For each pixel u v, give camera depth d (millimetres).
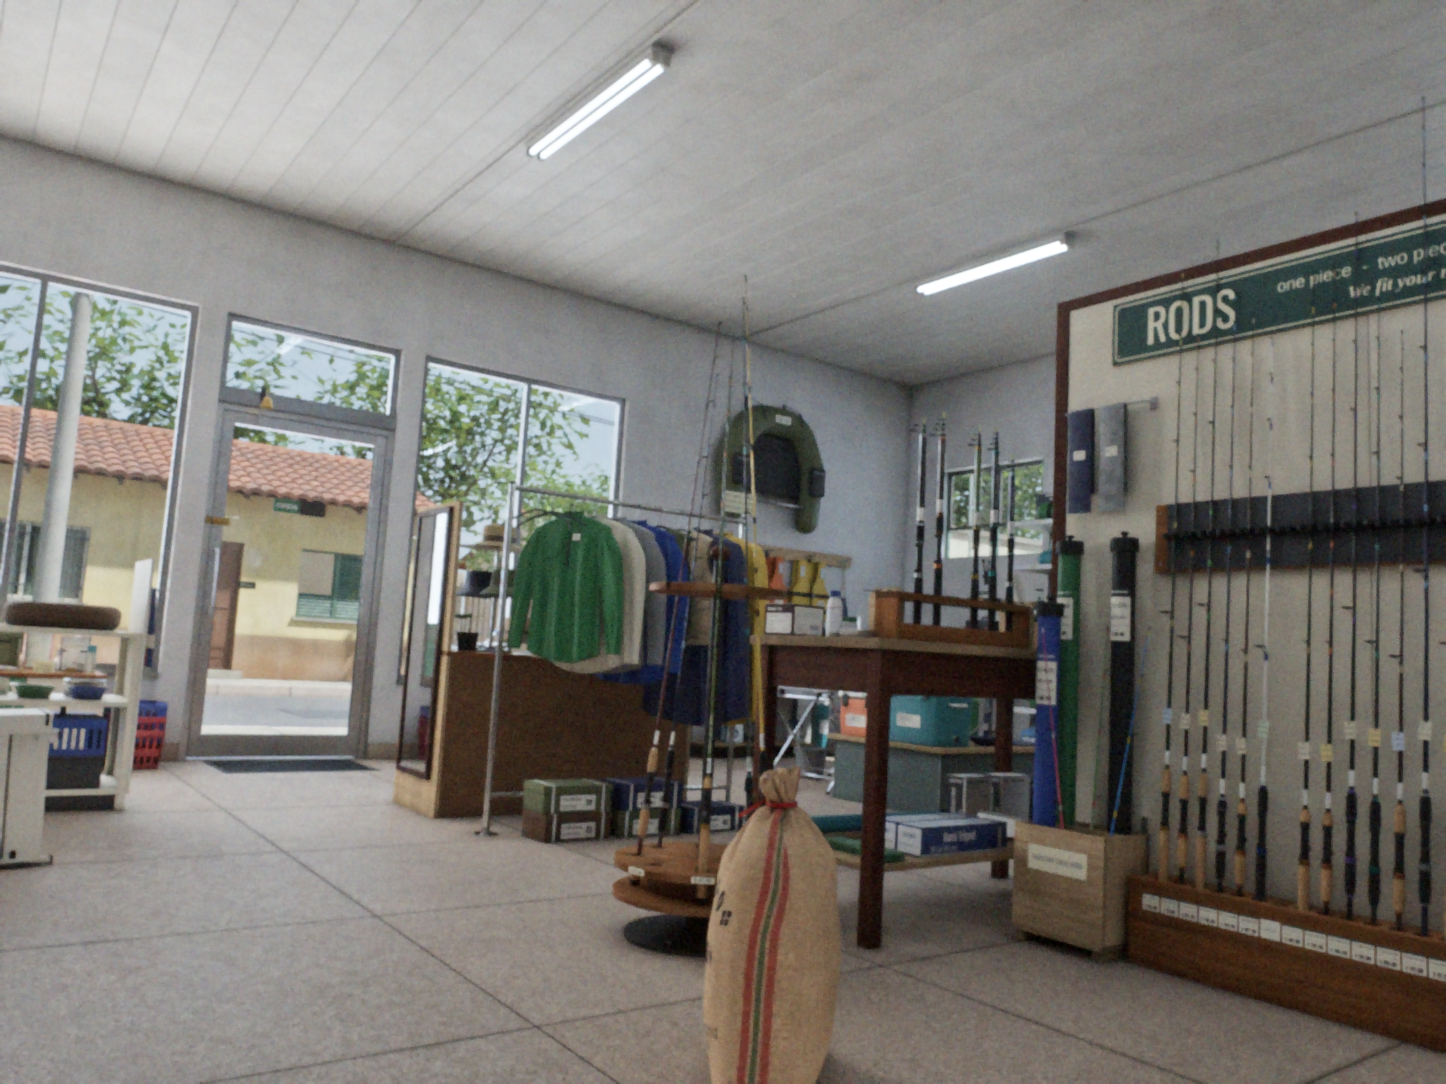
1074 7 4181
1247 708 2902
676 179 5921
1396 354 2694
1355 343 2752
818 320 8239
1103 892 2937
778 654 3415
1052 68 4616
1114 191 5755
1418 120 4844
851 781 6142
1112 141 5217
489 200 6339
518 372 7611
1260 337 2988
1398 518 2615
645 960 2720
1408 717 2581
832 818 3422
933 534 9599
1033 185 5743
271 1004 2233
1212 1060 2212
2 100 5401
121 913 2858
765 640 3420
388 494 7030
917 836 3184
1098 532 3342
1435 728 2531
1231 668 2951
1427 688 2498
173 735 6161
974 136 5251
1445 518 2499
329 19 4546
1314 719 2757
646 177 5916
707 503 8546
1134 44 4407
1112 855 2970
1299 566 2799
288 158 5914
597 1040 2141
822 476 8920
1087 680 3315
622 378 8131
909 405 10008
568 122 5203
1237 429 3013
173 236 6304
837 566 9336
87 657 5679
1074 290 7277
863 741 6044
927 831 3190
